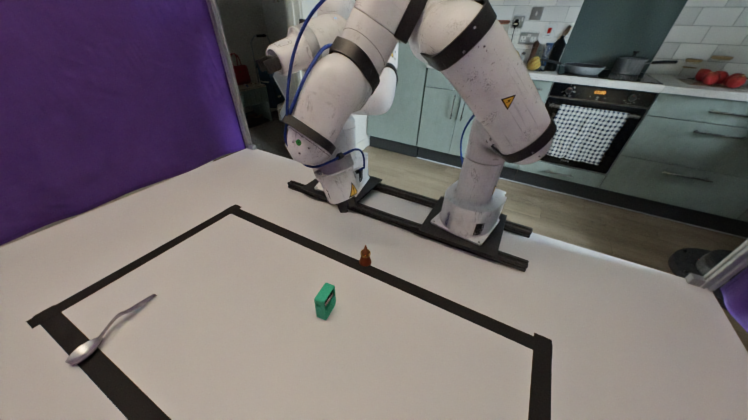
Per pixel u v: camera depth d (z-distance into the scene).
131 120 0.725
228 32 3.222
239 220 0.691
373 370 0.408
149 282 0.527
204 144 0.917
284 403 0.371
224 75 0.898
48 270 0.545
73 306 0.482
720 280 0.533
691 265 1.659
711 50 1.912
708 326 0.486
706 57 1.938
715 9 1.819
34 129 0.587
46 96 0.590
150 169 0.801
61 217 0.671
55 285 0.516
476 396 0.384
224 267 0.563
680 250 1.767
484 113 0.372
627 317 0.495
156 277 0.538
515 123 0.378
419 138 2.724
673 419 0.370
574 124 1.991
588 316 0.494
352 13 0.376
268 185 0.834
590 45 2.189
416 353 0.431
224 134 0.970
